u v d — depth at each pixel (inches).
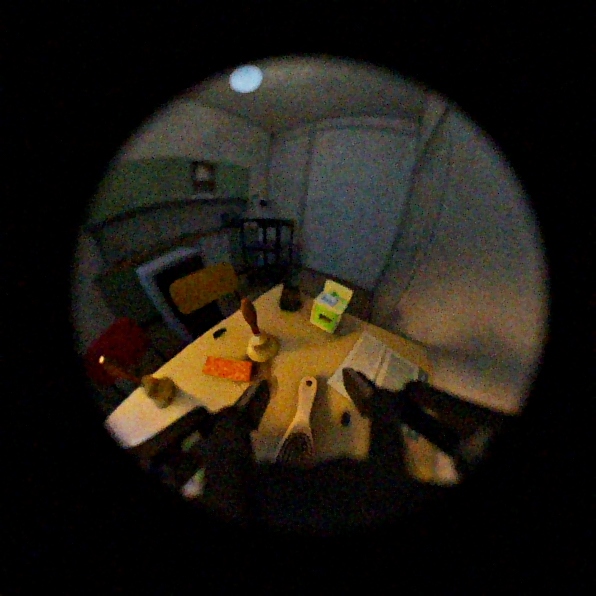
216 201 49.08
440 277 13.83
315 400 6.83
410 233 33.89
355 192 52.04
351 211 59.99
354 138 29.68
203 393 5.09
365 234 63.42
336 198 59.52
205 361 7.26
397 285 37.14
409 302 24.25
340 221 66.92
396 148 23.55
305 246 89.82
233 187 46.06
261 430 4.39
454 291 9.71
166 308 16.08
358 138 28.78
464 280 7.87
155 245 27.56
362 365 9.46
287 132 37.98
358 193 51.58
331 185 55.74
